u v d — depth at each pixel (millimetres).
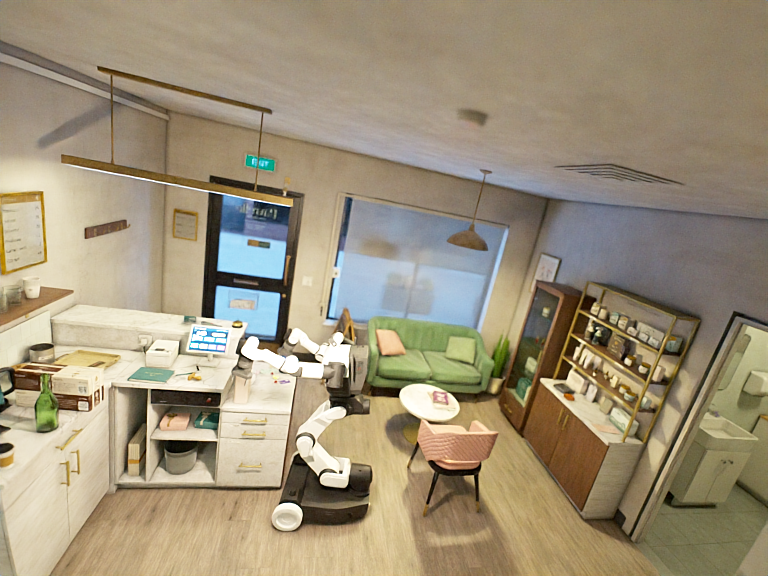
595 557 2782
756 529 3435
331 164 4134
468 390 4478
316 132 2914
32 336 2286
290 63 1153
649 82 747
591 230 3956
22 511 1639
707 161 1267
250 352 2033
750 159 1137
